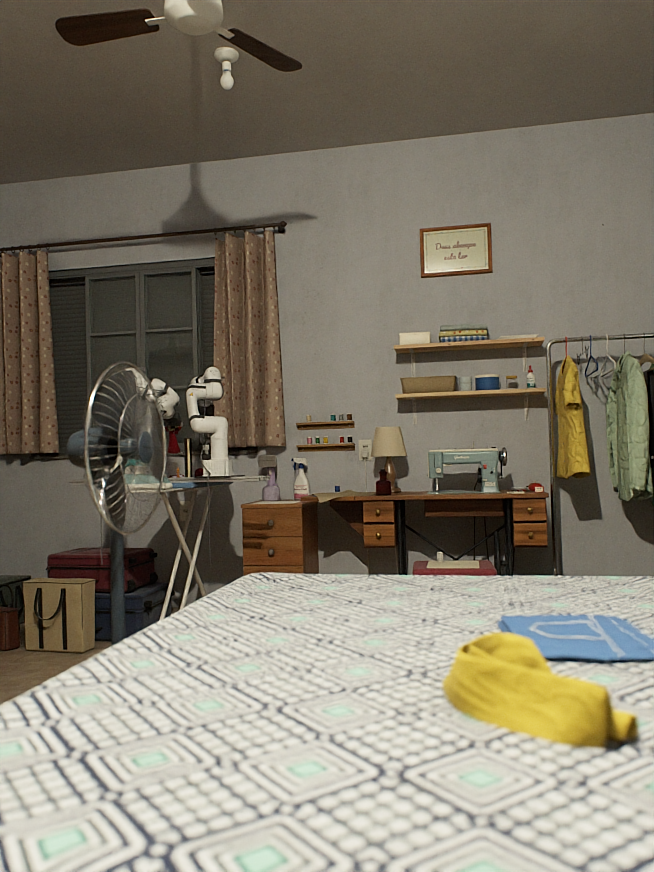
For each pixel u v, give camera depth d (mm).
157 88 3583
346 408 4272
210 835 579
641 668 1000
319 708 873
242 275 4376
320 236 4324
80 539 4582
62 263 4646
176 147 4257
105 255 4589
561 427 3877
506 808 613
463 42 3254
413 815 605
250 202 4412
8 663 3550
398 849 551
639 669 995
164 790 664
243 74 3474
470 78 3565
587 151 4040
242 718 845
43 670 3412
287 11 2996
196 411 3441
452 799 632
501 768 692
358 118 3954
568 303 4043
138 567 4072
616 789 643
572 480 4019
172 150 4296
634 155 3992
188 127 4007
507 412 4094
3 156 4318
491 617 1339
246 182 4419
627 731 767
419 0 2947
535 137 4096
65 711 883
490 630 1240
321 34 3164
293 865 532
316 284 4322
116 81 3508
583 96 3775
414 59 3382
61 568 4035
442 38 3218
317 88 3623
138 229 4550
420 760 715
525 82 3617
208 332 4579
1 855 559
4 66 3351
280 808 624
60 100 3676
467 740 763
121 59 3319
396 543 3748
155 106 3763
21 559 4659
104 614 3937
